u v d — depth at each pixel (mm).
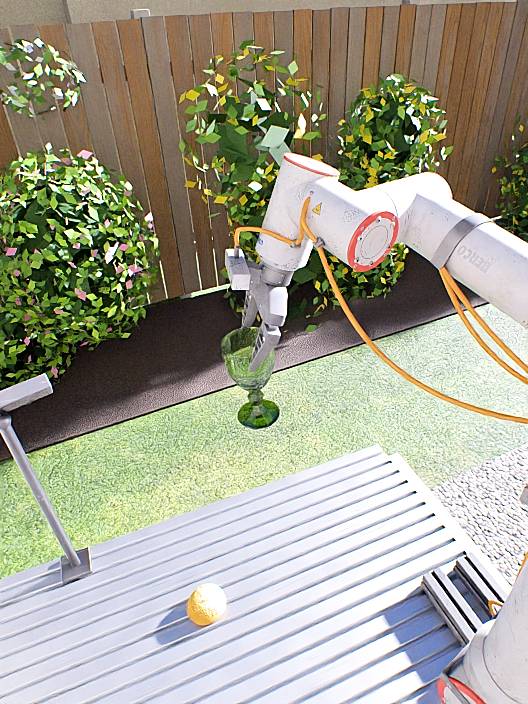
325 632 859
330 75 3206
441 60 3496
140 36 2635
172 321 3365
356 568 956
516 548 1877
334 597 910
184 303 3567
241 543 1013
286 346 3055
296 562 972
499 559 1843
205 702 778
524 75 3885
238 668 817
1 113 2550
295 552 990
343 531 1025
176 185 3158
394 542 998
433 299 3457
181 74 2823
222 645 860
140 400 2688
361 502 1083
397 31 3255
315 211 582
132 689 797
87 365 2982
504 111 3994
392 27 3211
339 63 3189
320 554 984
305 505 1085
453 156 4015
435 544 990
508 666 505
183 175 3143
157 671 824
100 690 798
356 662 817
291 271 696
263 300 690
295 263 670
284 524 1046
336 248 569
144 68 2725
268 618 884
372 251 574
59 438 2469
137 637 866
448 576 933
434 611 881
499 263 516
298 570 959
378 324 3218
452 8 3318
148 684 802
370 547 992
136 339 3198
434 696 770
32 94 2565
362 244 555
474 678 559
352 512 1063
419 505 1083
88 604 921
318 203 581
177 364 2949
